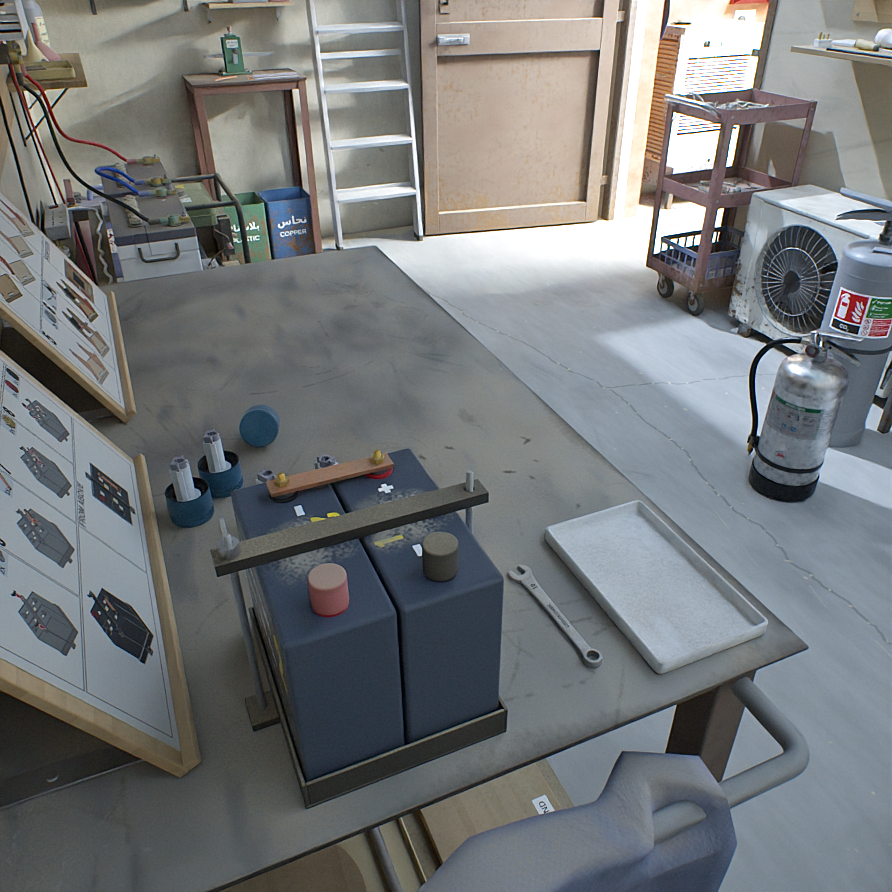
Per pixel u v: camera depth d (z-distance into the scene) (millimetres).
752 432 2252
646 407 2649
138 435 988
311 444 968
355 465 625
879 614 1833
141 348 1200
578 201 4302
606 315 3297
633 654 681
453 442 970
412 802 565
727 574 765
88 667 556
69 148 3499
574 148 4142
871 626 1802
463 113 3911
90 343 1080
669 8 3975
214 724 623
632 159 4263
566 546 795
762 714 662
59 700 504
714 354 2982
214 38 3509
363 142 3802
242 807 563
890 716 1594
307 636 485
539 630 705
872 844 1369
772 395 2118
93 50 3350
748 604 710
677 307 3364
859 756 1516
